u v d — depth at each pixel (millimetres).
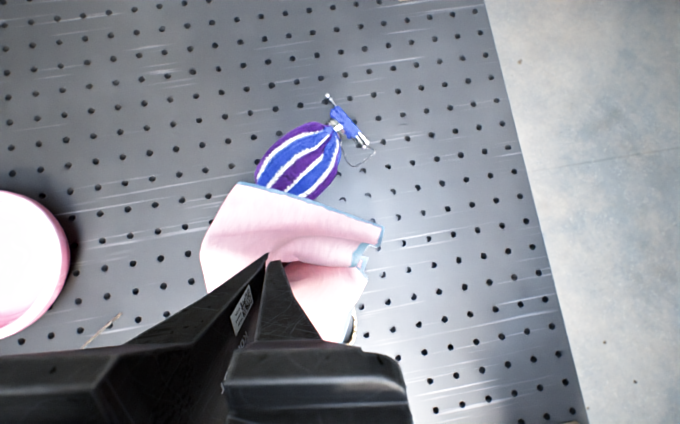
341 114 281
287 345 56
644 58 1268
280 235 152
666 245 1174
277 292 91
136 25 299
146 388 55
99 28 297
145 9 302
